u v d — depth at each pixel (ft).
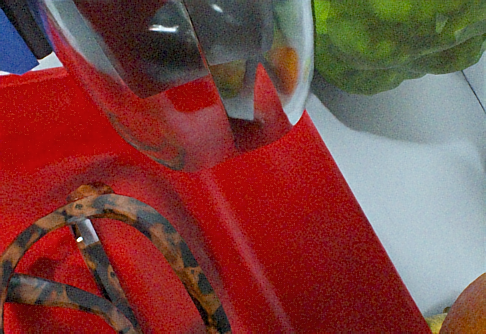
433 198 0.877
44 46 0.192
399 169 0.853
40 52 0.195
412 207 0.832
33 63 0.197
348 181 0.765
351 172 0.777
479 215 0.942
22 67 0.194
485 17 0.590
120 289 0.462
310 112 0.778
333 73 0.752
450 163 0.956
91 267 0.456
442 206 0.883
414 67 0.691
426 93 1.010
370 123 0.858
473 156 1.018
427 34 0.596
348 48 0.642
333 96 0.828
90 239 0.460
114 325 0.435
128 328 0.439
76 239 0.459
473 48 0.659
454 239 0.864
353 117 0.837
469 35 0.631
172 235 0.449
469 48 0.654
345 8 0.609
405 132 0.909
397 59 0.643
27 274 0.411
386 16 0.576
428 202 0.864
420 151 0.913
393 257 0.755
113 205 0.436
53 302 0.412
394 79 0.751
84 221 0.463
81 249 0.458
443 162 0.943
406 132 0.911
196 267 0.446
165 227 0.449
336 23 0.629
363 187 0.779
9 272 0.373
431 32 0.591
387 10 0.571
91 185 0.441
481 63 1.109
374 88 0.758
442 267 0.814
